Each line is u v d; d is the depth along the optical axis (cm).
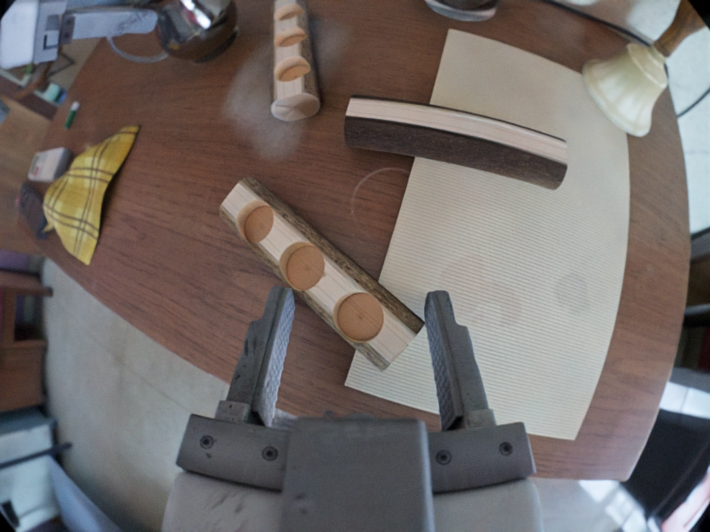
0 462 61.5
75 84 29.7
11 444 74.6
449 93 18.3
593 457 14.1
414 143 16.0
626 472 13.0
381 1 20.9
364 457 5.6
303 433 6.1
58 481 91.3
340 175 19.3
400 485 5.1
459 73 18.4
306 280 16.7
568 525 72.1
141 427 107.4
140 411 108.2
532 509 5.5
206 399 103.2
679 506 27.6
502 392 15.8
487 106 17.8
